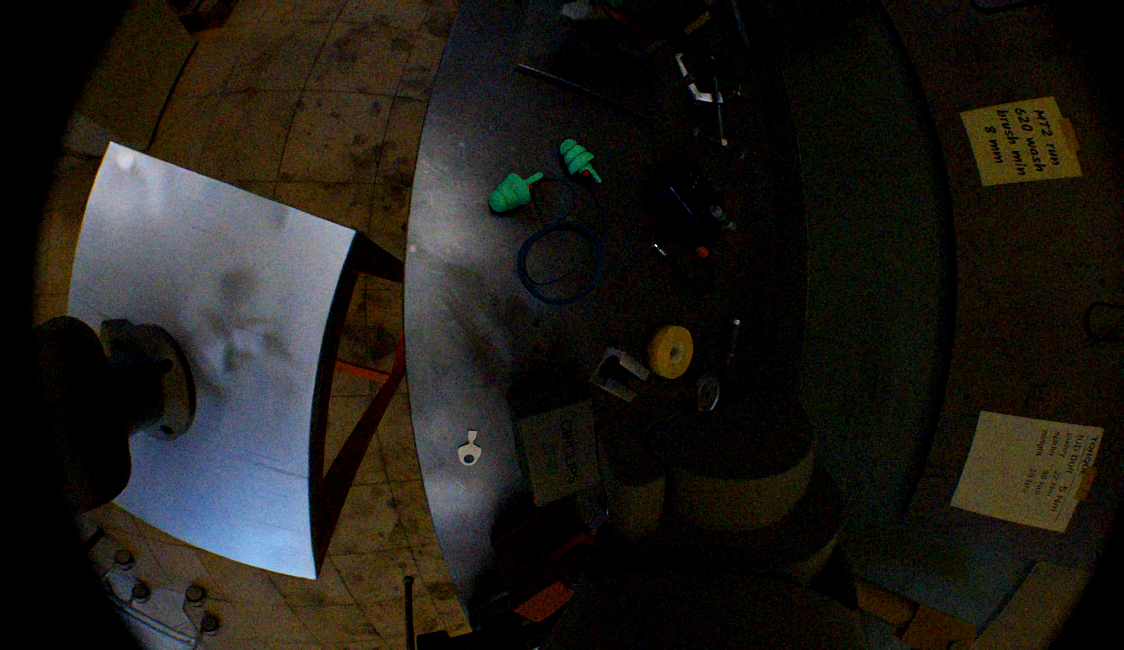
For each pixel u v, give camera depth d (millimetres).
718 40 403
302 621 447
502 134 211
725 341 405
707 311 383
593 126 261
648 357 309
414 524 852
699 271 367
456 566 204
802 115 453
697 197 285
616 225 285
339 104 610
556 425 214
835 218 432
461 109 188
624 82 267
